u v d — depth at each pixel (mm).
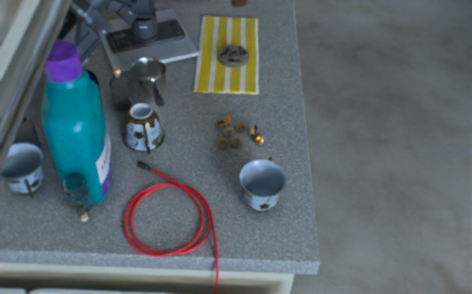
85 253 915
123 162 1058
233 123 1144
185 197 1004
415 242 2047
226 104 1185
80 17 970
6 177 984
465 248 2036
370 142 2403
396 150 2375
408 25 3052
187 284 982
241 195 1012
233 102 1190
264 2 1474
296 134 1129
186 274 956
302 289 1894
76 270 954
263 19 1417
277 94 1214
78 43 992
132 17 1083
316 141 2395
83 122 847
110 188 1012
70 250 918
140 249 919
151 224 960
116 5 1050
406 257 2000
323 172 2272
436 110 2566
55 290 920
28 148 986
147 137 1041
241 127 1137
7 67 226
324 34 2961
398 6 3185
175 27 1342
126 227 950
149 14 1224
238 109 1175
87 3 976
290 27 1397
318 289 1896
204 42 1334
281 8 1457
